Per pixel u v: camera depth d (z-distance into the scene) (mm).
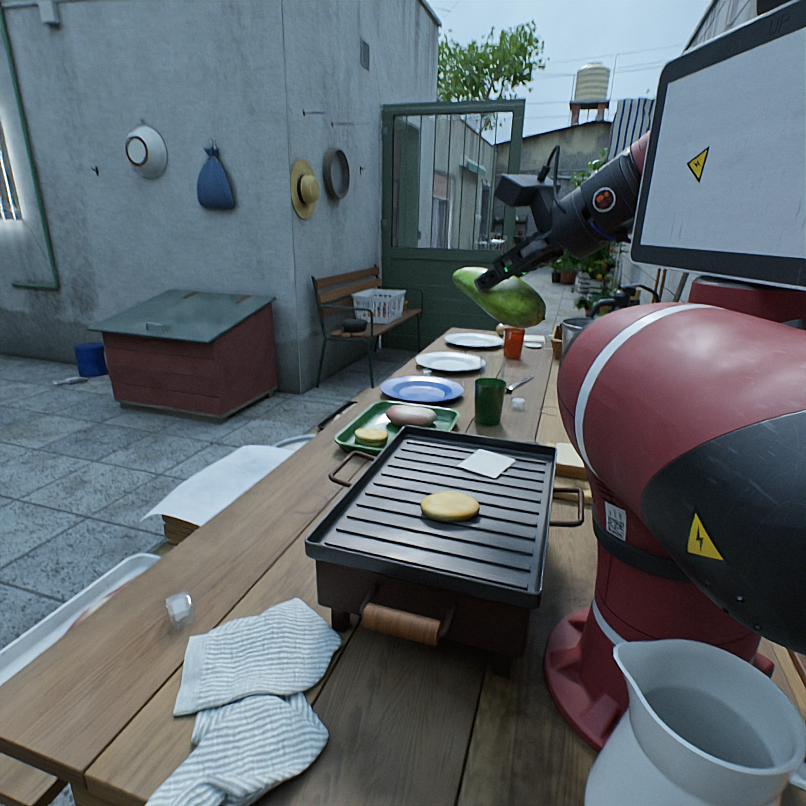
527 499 632
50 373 3937
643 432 262
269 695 472
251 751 429
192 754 426
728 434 215
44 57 3370
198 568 664
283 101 2976
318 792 409
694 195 393
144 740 446
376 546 537
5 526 2016
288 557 690
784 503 189
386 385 1359
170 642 548
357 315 3888
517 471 707
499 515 594
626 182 508
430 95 5485
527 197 602
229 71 3018
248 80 3001
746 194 343
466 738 454
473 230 4327
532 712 480
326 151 3494
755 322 268
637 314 326
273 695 474
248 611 594
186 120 3202
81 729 454
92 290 3881
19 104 3516
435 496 613
